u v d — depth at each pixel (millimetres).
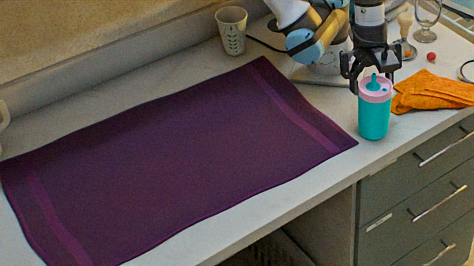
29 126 1649
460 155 1930
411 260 2093
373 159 1614
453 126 1814
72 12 1638
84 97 1730
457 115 1750
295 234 2099
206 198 1503
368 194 1719
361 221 1769
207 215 1468
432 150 1810
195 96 1739
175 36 1843
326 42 1641
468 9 2094
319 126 1678
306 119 1695
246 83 1785
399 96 1771
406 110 1726
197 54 1871
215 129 1659
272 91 1766
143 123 1664
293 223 2074
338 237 1873
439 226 2092
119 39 1755
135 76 1795
